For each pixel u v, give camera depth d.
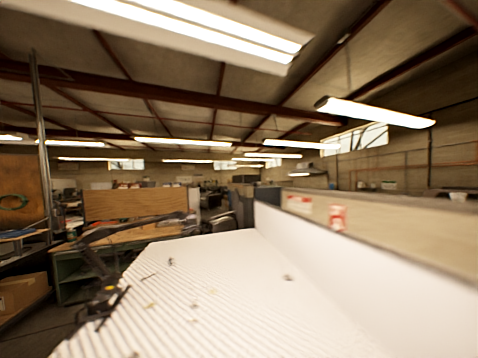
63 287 1.254
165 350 0.488
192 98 2.364
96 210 1.783
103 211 1.806
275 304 0.656
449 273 0.330
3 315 1.048
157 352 0.483
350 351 0.473
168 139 2.923
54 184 5.165
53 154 5.769
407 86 2.396
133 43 1.570
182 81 2.176
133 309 0.648
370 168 2.956
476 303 0.302
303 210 1.164
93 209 1.773
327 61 1.784
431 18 1.385
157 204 2.003
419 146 2.300
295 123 3.969
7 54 1.689
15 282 1.145
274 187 2.913
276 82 2.256
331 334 0.525
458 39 1.565
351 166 3.373
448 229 0.472
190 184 7.410
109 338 0.530
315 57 1.825
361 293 0.533
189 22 0.810
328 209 0.929
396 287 0.431
